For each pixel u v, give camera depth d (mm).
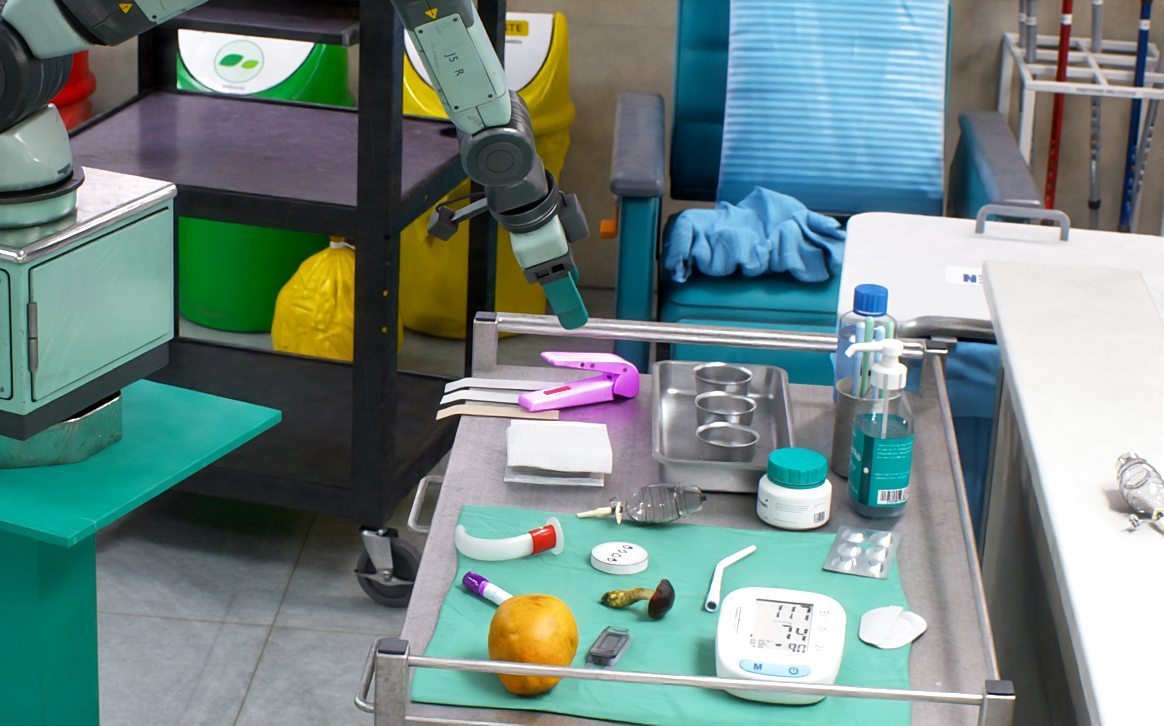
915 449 2643
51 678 2660
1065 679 2272
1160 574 2123
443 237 2622
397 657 2084
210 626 4291
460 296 5535
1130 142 5260
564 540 2424
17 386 2445
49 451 2539
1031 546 2564
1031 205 4344
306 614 4338
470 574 2316
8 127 2460
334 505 4333
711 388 2697
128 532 4635
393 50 4039
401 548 4322
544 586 2331
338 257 5307
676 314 4498
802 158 4731
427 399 4714
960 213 4854
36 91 2429
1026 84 5165
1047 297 2784
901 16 4700
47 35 2398
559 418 2712
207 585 4437
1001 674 2718
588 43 5722
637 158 4506
